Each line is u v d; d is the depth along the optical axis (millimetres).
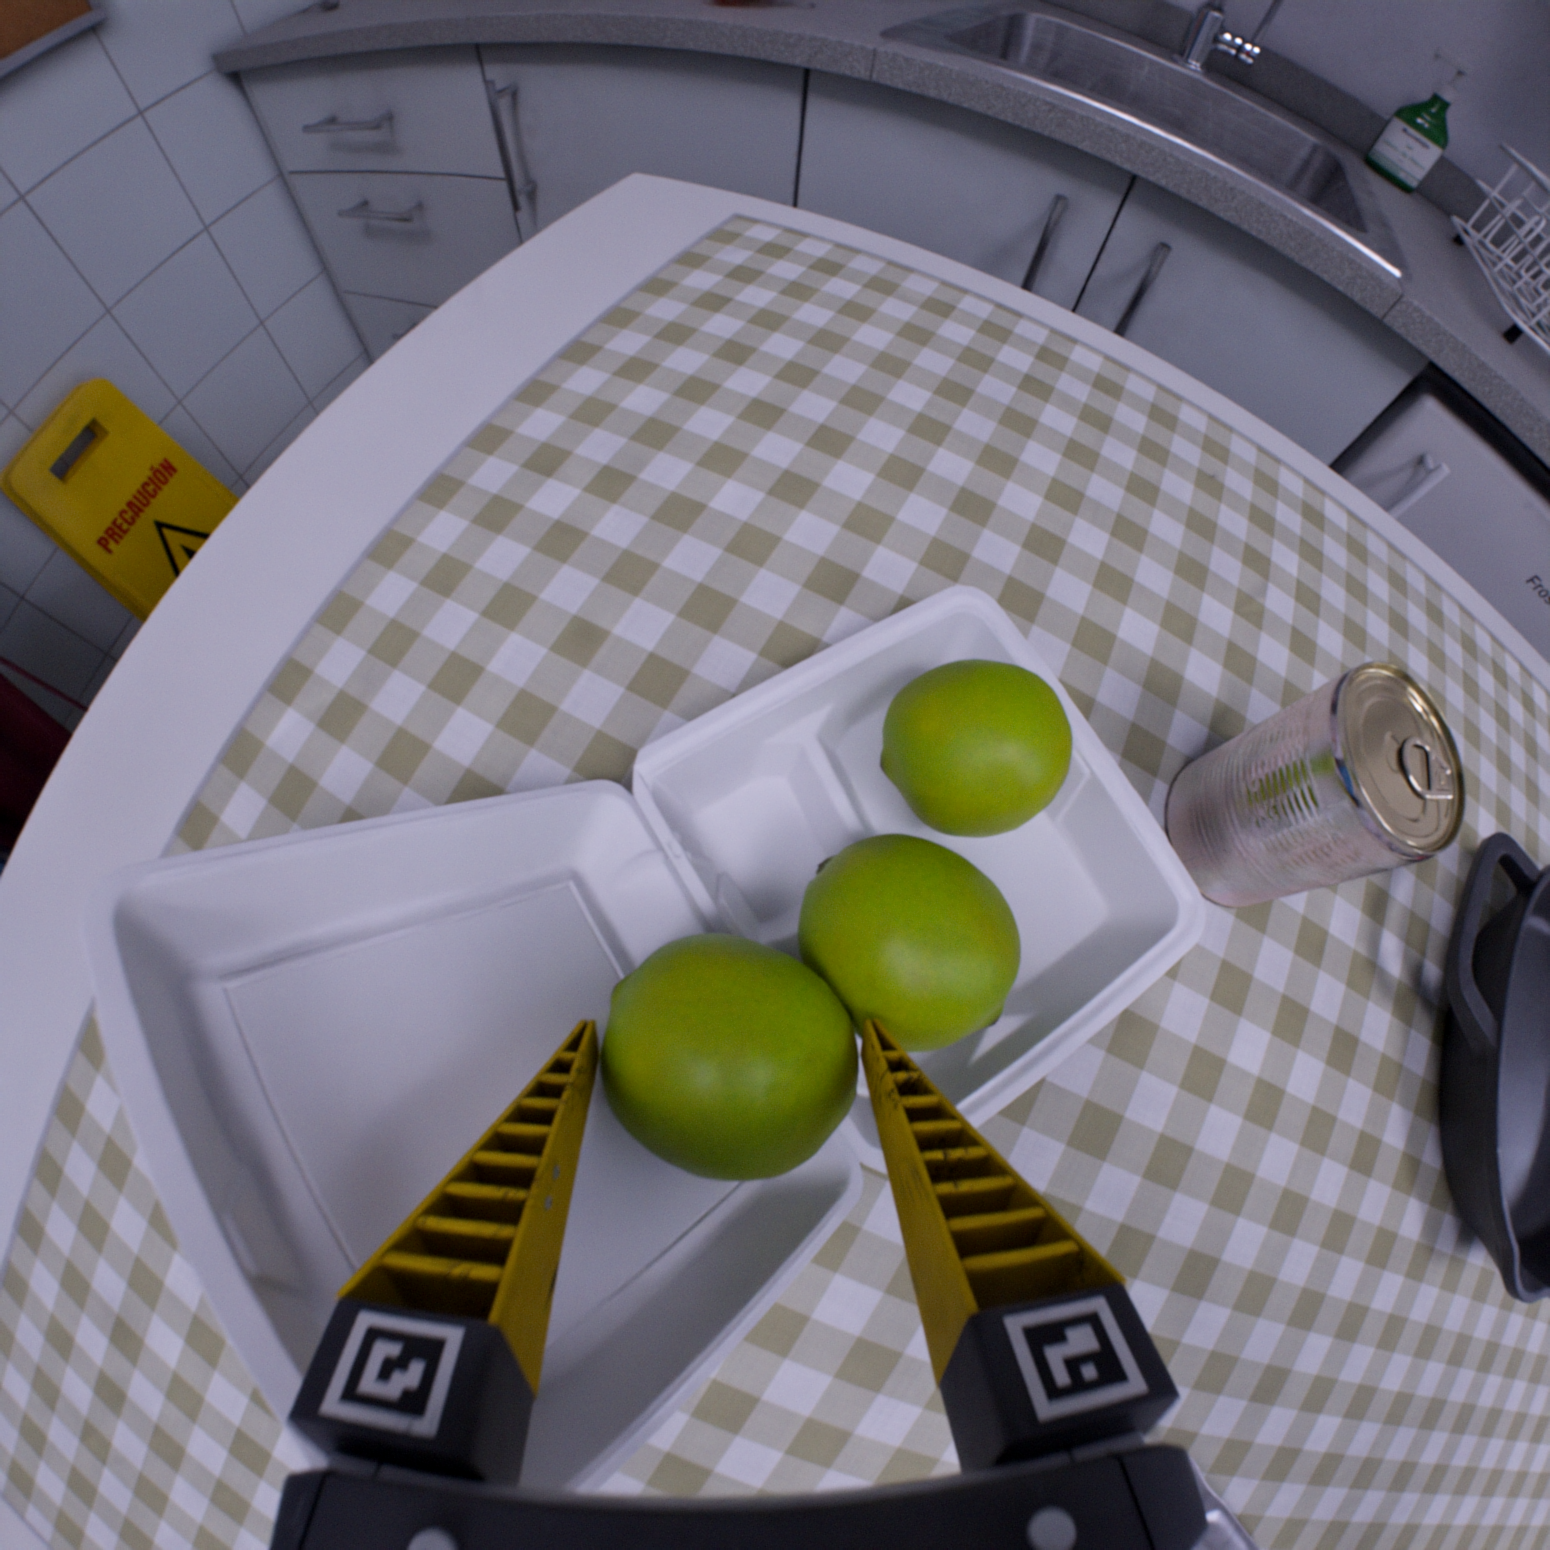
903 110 388
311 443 309
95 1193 192
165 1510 147
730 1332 140
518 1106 132
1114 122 317
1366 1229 232
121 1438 156
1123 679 299
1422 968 271
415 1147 136
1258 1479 193
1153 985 260
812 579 299
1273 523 343
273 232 667
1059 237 442
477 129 506
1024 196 421
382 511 297
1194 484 343
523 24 360
